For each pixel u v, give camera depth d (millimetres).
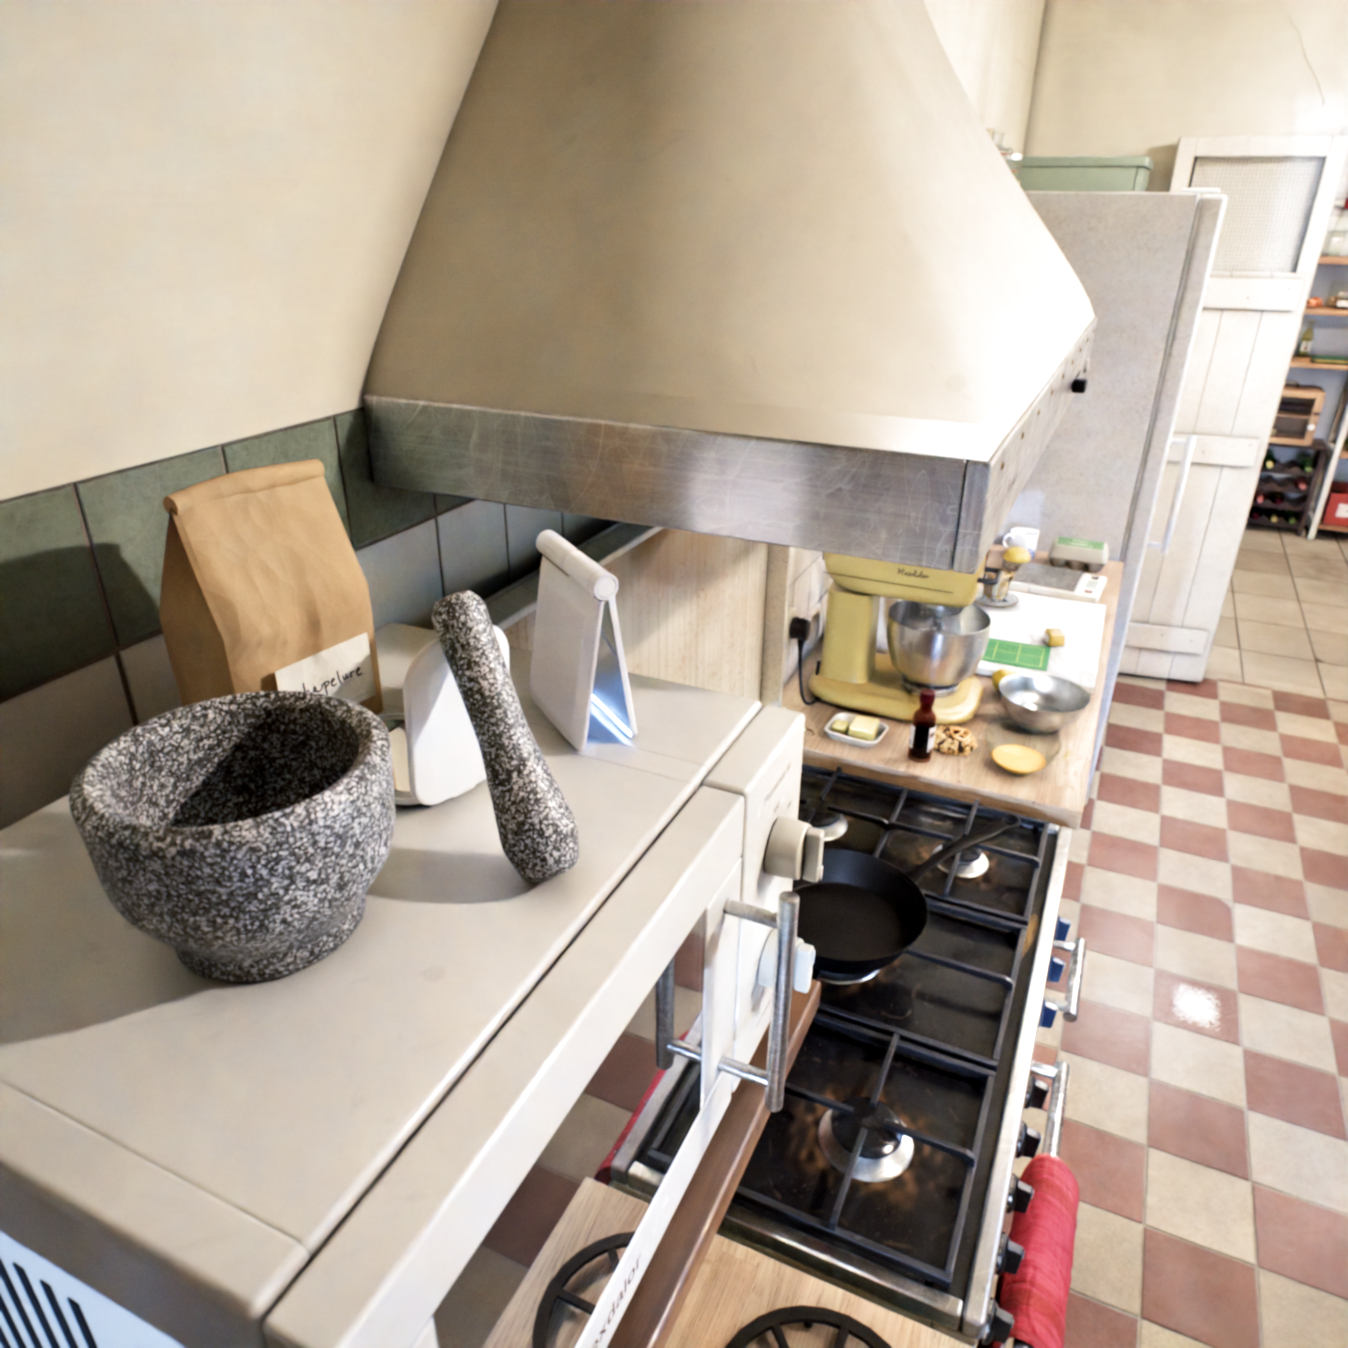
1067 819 1691
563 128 791
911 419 632
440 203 814
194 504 535
